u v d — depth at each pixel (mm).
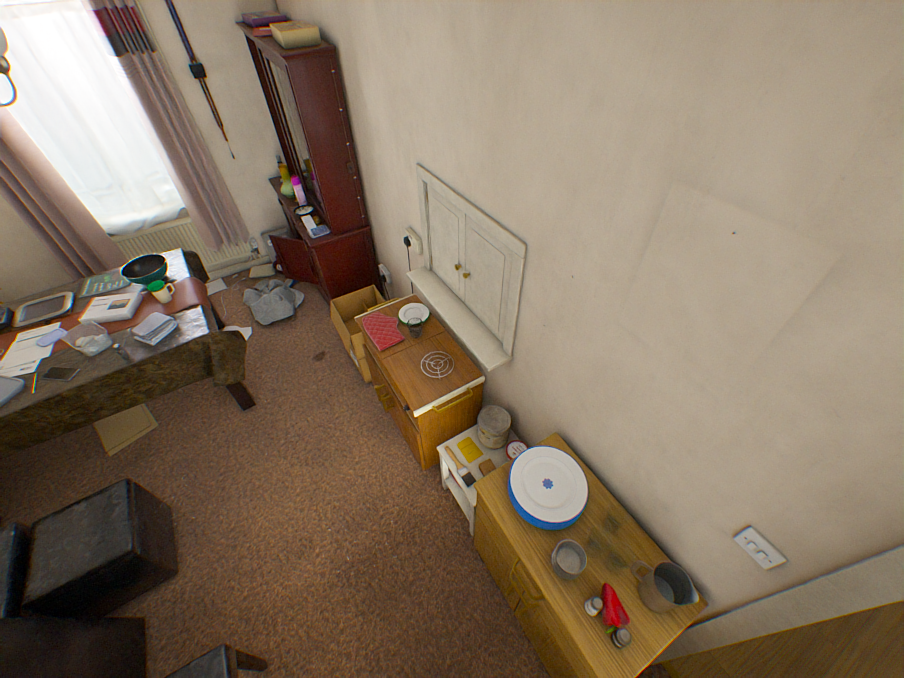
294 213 3019
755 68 622
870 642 1757
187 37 2685
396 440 2524
